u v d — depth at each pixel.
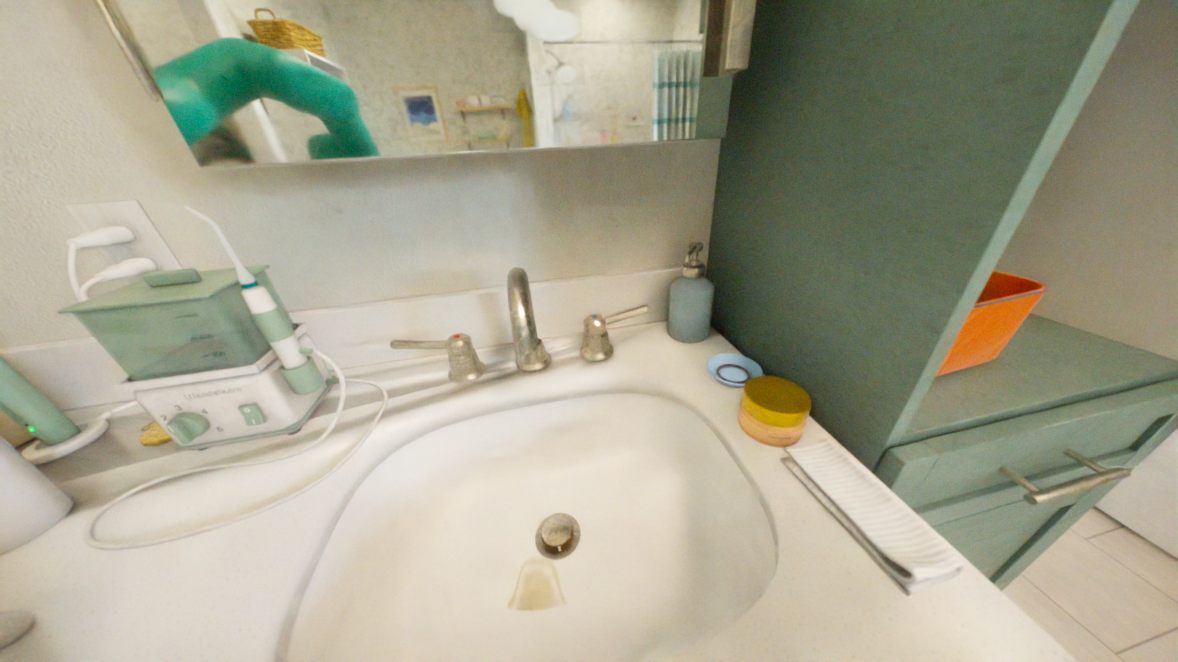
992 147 0.220
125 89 0.358
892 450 0.320
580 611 0.376
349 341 0.514
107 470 0.375
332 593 0.316
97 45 0.340
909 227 0.275
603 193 0.512
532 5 0.291
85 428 0.423
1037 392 0.364
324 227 0.455
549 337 0.583
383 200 0.455
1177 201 0.385
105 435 0.425
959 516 0.397
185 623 0.246
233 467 0.370
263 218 0.436
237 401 0.368
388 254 0.488
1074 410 0.353
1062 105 0.190
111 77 0.352
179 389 0.351
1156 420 0.407
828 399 0.382
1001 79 0.212
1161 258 0.400
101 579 0.276
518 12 0.291
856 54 0.296
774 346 0.459
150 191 0.401
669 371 0.484
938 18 0.237
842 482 0.302
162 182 0.399
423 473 0.457
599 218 0.528
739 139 0.467
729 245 0.528
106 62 0.347
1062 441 0.359
